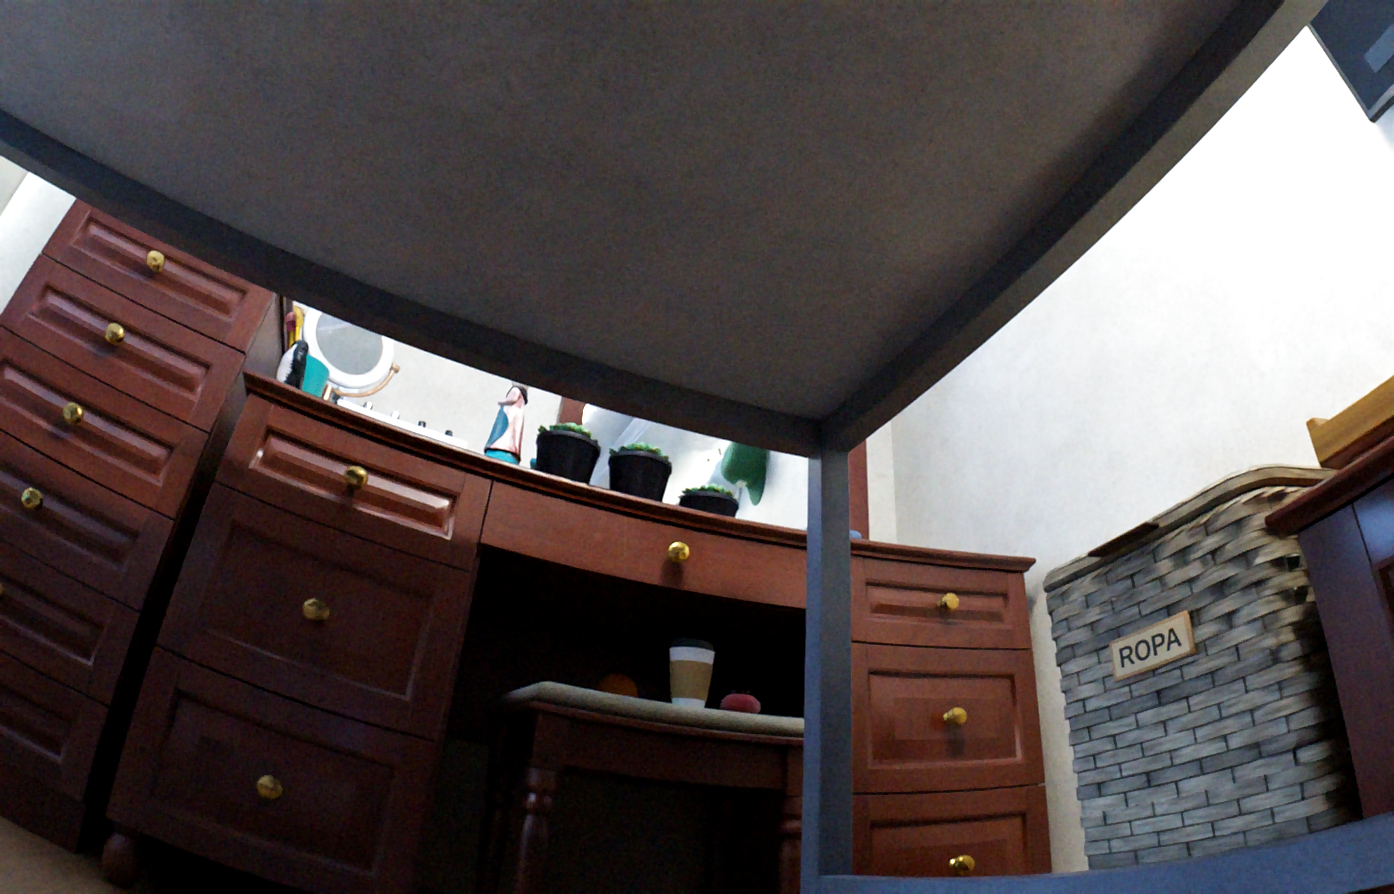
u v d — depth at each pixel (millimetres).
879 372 1009
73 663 625
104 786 563
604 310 951
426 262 918
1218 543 618
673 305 938
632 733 830
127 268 1086
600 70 735
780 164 795
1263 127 1276
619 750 804
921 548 1225
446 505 1002
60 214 1393
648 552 1070
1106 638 675
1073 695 667
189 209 894
